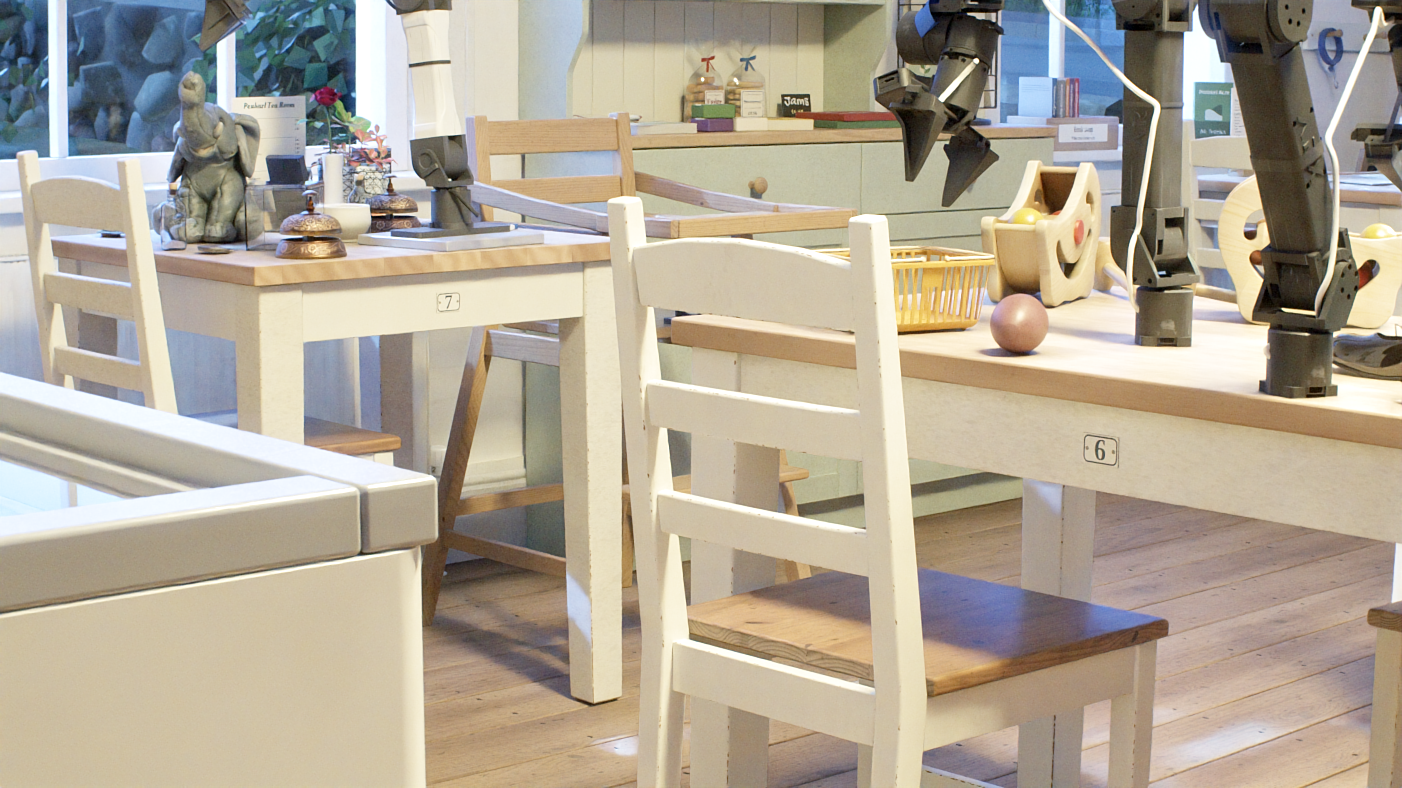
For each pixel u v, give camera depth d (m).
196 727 1.014
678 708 2.536
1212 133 6.563
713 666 2.476
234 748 1.028
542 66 4.819
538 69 4.830
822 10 5.436
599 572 3.816
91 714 0.977
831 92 5.451
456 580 4.749
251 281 3.318
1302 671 4.060
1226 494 2.185
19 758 0.956
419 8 3.601
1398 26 2.229
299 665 1.047
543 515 4.962
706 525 2.429
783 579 4.774
